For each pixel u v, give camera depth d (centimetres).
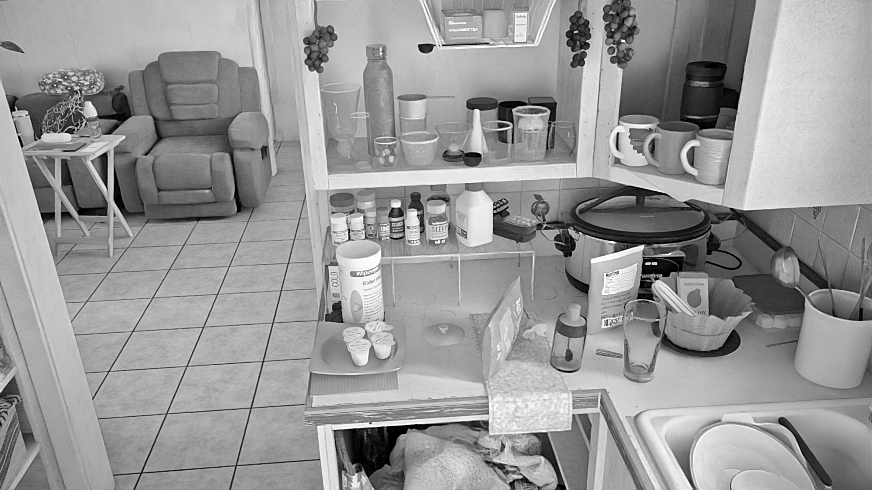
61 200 473.4
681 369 158.4
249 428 285.4
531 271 203.0
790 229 187.4
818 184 149.2
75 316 370.6
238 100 504.2
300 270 411.6
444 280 199.3
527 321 169.2
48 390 220.3
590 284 165.9
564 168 170.3
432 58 187.2
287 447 274.6
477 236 184.1
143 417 293.7
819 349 149.5
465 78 190.0
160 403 301.8
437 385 155.0
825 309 157.3
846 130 144.6
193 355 334.2
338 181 167.6
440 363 162.5
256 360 328.9
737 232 211.5
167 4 506.2
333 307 184.4
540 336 171.2
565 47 180.9
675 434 142.7
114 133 466.0
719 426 138.0
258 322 359.8
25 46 511.8
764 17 135.6
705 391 151.1
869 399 146.0
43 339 213.2
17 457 212.1
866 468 138.2
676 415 142.9
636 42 189.3
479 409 150.9
